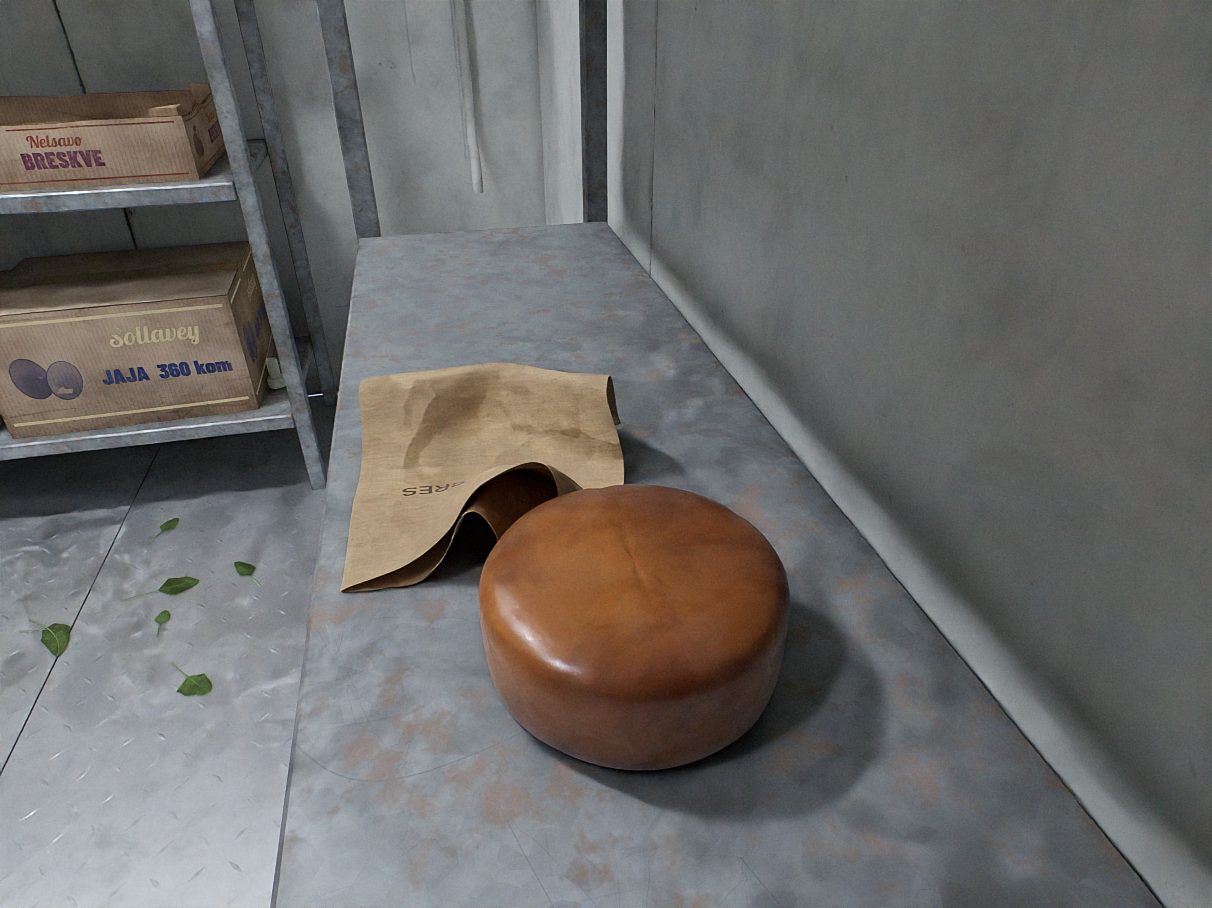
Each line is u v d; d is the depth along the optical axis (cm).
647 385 66.2
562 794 33.7
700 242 81.4
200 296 140.1
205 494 160.4
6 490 162.0
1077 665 37.0
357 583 44.4
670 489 42.0
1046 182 35.2
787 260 61.9
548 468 48.6
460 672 39.6
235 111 122.9
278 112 162.6
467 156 175.4
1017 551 40.1
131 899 91.0
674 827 32.4
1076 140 33.3
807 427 62.1
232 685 117.9
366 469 55.0
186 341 143.4
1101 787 36.5
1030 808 33.1
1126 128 30.9
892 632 41.8
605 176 105.4
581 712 32.1
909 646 40.9
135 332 140.3
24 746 108.9
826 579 45.4
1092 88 32.2
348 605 43.7
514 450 56.1
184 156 127.8
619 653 32.0
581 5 95.0
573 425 54.2
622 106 105.0
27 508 156.6
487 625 34.8
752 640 33.1
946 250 42.6
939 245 43.2
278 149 160.0
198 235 171.5
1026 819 32.6
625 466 55.6
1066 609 37.2
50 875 93.4
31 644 125.2
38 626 128.6
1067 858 31.2
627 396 64.6
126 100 149.2
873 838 32.0
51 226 164.3
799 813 32.9
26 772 105.4
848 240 52.5
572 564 36.5
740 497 52.3
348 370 69.0
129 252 161.5
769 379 68.3
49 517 154.0
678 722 32.1
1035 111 35.3
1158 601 32.2
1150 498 31.9
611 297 83.6
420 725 36.8
